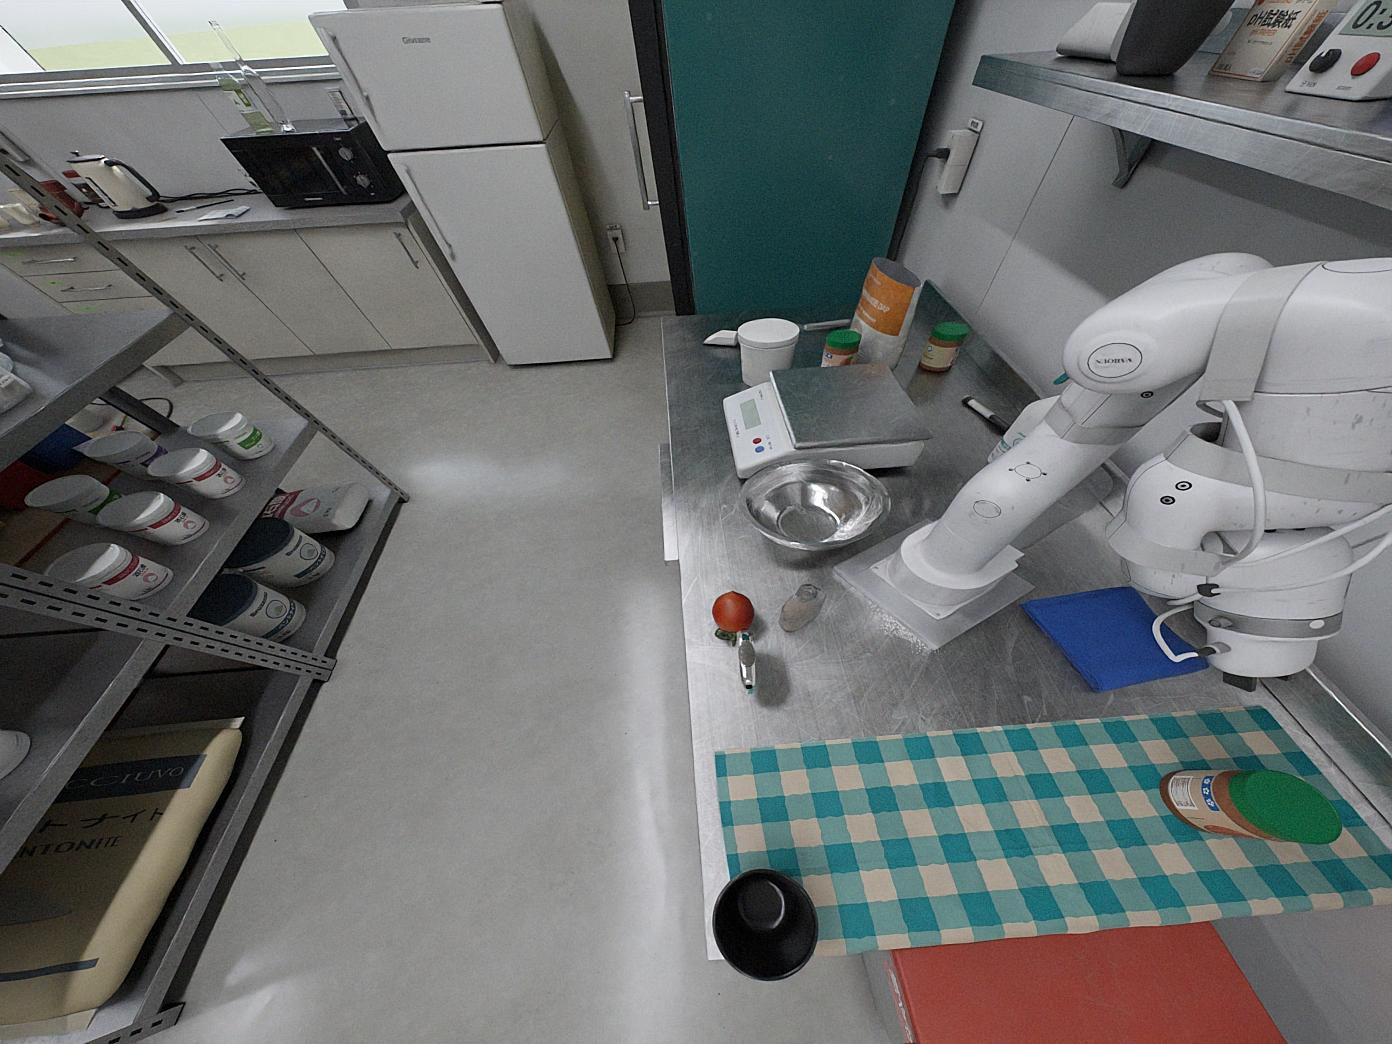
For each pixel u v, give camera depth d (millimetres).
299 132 1823
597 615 1603
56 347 1083
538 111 1716
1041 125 875
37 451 1363
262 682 1388
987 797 516
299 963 1050
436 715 1401
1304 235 532
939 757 544
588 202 2443
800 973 1009
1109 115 491
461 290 2420
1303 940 630
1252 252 582
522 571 1737
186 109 2009
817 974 1007
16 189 2068
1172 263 678
